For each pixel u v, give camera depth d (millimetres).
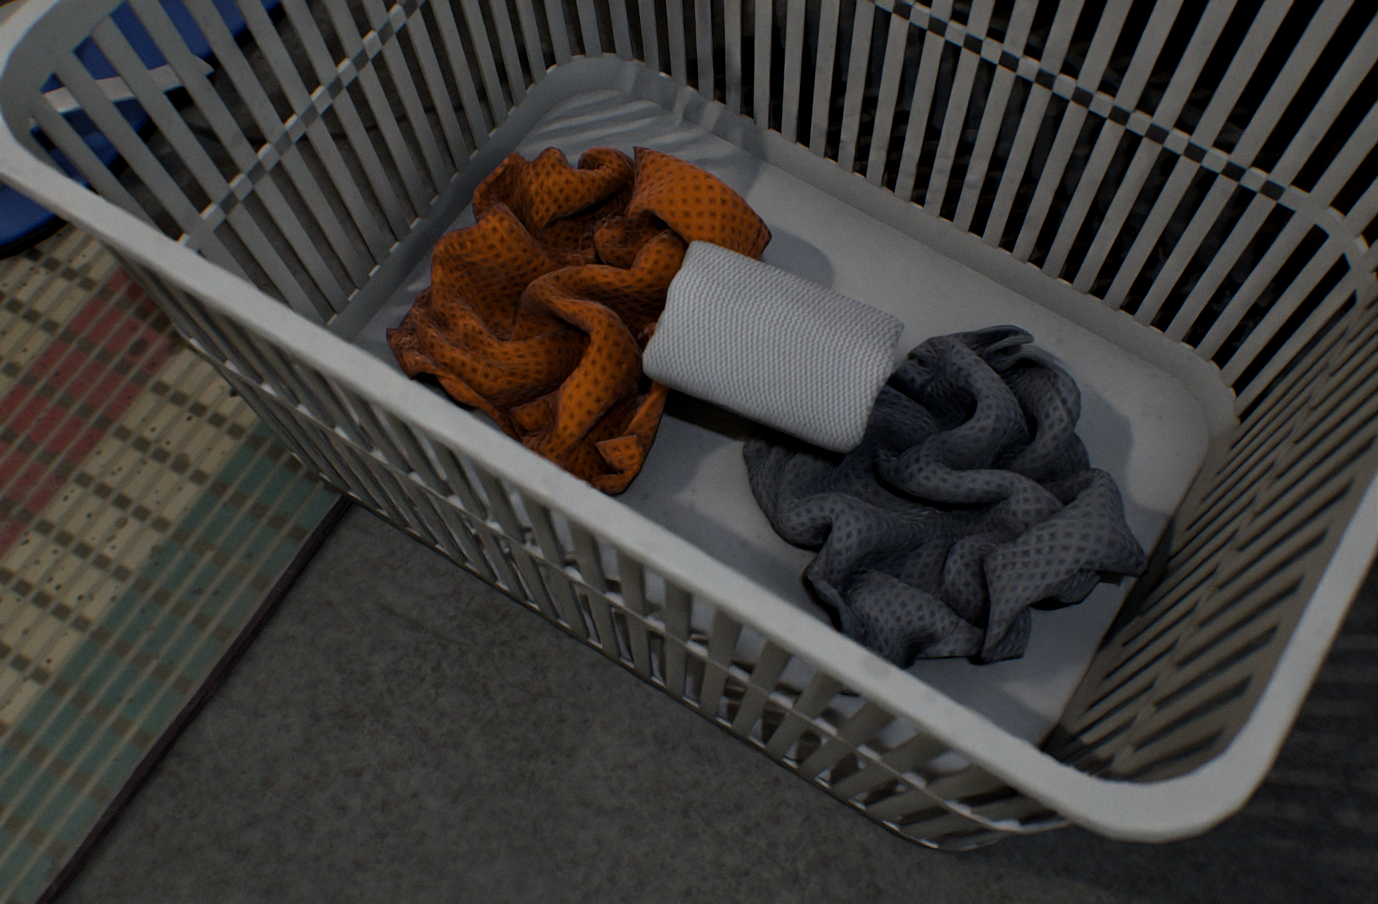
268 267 668
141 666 680
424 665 681
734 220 702
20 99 516
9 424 728
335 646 684
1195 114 805
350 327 734
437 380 731
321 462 662
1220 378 718
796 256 761
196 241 624
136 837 650
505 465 452
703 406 727
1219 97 623
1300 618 438
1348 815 656
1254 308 758
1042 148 796
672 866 646
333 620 689
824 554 667
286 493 714
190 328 575
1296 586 698
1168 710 515
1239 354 703
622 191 753
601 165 745
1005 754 419
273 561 697
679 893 641
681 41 760
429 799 657
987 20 656
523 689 677
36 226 755
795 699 670
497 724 670
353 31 649
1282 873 646
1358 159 608
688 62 818
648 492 709
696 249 646
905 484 676
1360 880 645
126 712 668
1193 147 646
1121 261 768
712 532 701
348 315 730
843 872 645
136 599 689
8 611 687
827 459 691
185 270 477
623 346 692
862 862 647
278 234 772
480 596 694
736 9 727
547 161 741
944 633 651
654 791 659
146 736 667
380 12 658
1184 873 646
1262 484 591
